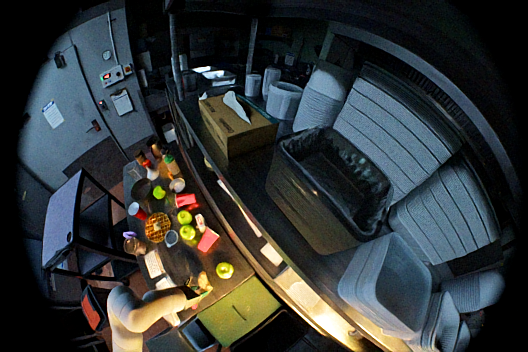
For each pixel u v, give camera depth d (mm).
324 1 147
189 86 486
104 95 644
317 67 249
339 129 245
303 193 134
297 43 2005
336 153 194
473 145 517
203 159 575
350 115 212
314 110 306
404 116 137
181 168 832
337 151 192
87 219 517
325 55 1138
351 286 142
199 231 630
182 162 863
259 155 309
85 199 927
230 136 245
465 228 81
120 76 662
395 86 126
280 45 2281
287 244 204
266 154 315
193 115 372
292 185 146
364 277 133
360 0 89
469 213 75
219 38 2562
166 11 139
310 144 183
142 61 839
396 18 81
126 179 674
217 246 608
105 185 1186
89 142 727
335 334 245
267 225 218
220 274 478
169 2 98
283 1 200
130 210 496
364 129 203
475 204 63
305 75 2356
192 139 596
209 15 1817
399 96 129
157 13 989
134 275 851
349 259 199
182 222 580
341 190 179
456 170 95
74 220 255
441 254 130
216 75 644
